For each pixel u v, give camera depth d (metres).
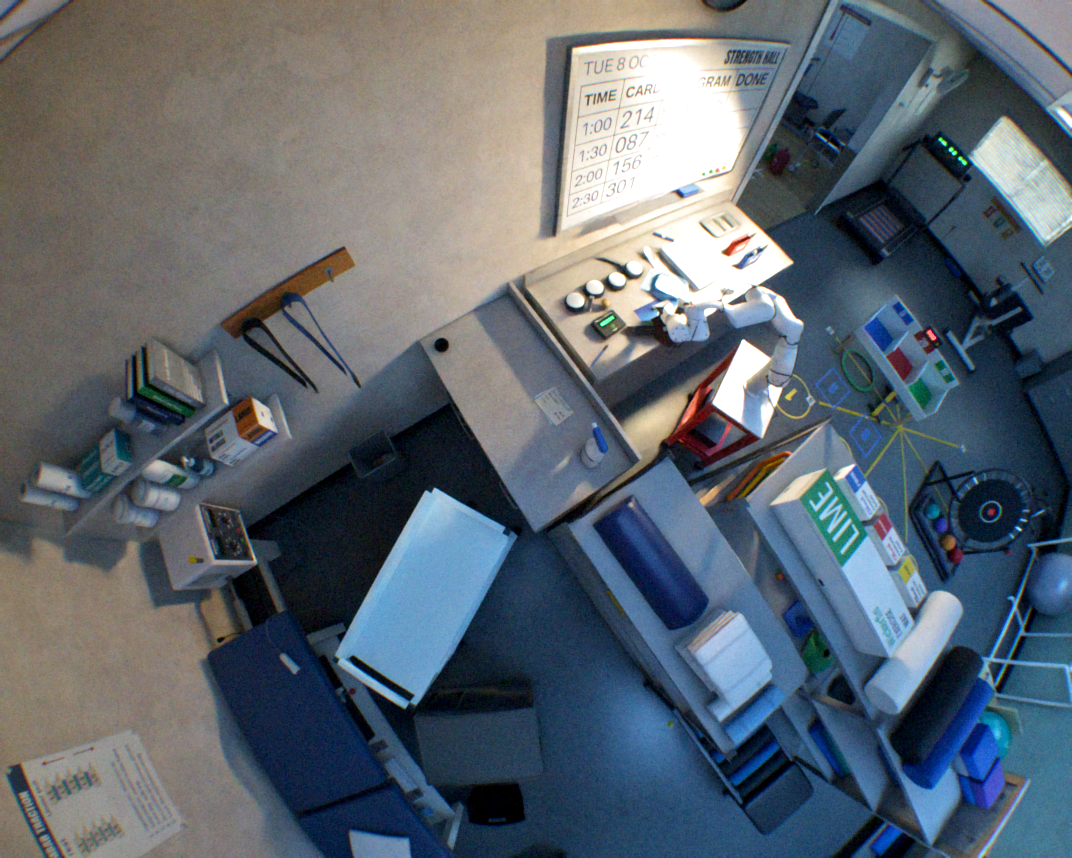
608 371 1.613
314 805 1.135
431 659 1.246
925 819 0.579
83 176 0.379
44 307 0.472
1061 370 2.125
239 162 0.620
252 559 1.631
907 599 0.869
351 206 0.919
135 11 0.232
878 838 1.184
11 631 0.493
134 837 0.440
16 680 0.419
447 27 0.619
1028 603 1.874
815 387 2.600
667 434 2.448
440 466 2.349
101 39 0.224
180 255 0.687
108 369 0.731
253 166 0.651
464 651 1.984
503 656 1.981
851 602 0.831
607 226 1.708
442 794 1.656
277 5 0.394
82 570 0.957
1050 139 1.330
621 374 1.823
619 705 1.884
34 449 0.645
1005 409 2.621
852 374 2.655
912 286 3.092
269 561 2.082
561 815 1.624
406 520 2.232
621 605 1.043
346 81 0.618
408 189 0.983
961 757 0.603
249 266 0.858
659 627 1.020
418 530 1.408
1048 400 2.344
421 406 2.203
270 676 1.353
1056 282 2.015
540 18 0.690
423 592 1.330
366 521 2.220
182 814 0.686
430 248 1.240
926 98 2.052
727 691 0.812
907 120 2.346
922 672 0.702
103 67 0.265
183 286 0.754
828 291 2.946
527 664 1.968
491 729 1.494
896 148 2.916
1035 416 2.603
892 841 1.100
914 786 0.653
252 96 0.520
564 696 1.904
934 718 0.655
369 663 1.226
